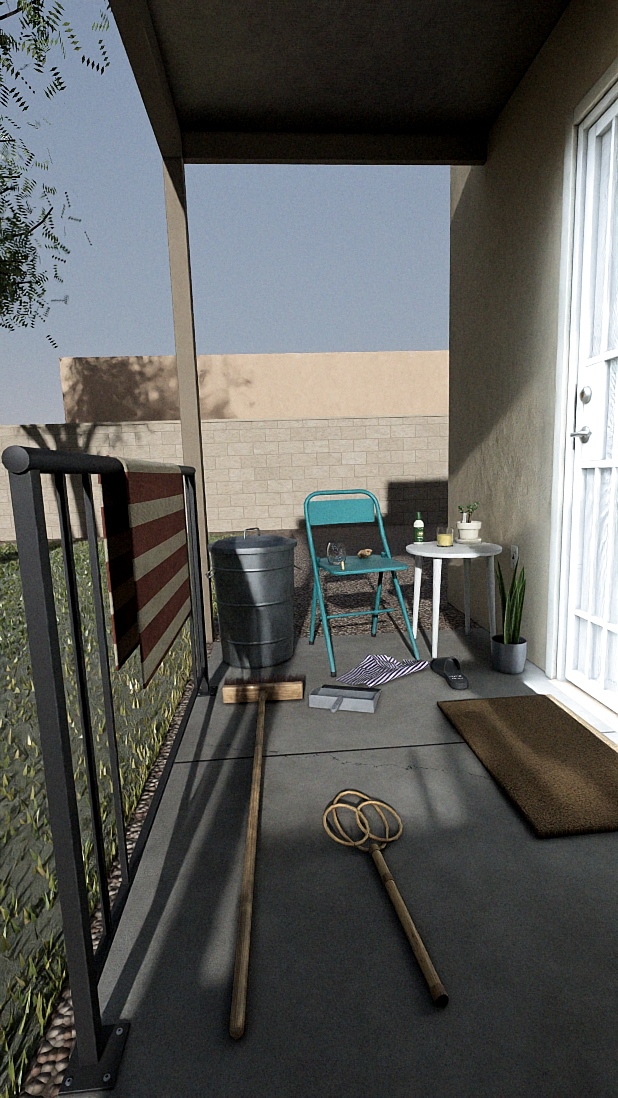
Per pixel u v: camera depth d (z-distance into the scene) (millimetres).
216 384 10352
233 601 2323
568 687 2039
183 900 1079
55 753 698
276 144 2484
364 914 1030
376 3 1818
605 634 1820
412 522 8715
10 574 5050
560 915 1012
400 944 962
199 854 1210
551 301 2045
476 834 1244
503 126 2378
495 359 2569
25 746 1742
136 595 1060
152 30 1857
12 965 949
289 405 10515
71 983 751
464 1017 830
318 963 930
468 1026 816
